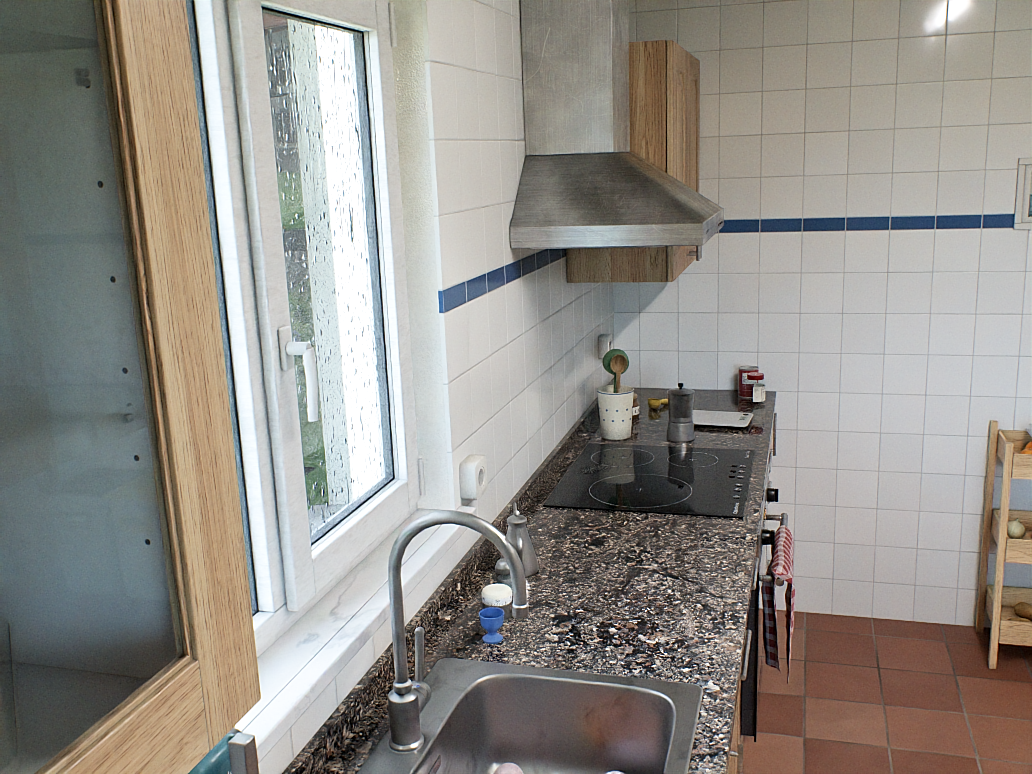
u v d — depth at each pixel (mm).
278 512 1598
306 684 1470
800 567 3944
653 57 2900
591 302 3501
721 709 1671
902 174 3513
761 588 2654
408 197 2036
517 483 2647
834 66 3493
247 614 733
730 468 2900
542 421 2885
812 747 3088
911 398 3679
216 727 698
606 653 1873
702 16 3574
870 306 3645
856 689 3404
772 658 2653
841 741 3113
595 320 3576
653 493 2716
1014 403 3585
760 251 3707
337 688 1638
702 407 3617
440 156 2030
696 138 3584
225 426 699
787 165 3611
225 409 698
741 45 3561
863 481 3798
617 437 3245
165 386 633
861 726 3188
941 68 3403
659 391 3883
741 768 1941
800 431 3820
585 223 2460
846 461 3798
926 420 3683
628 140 2768
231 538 710
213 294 681
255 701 748
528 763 1818
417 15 1944
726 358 3834
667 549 2348
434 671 1825
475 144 2241
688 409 3187
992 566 3738
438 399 2122
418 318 2091
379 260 1978
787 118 3575
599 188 2509
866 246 3601
